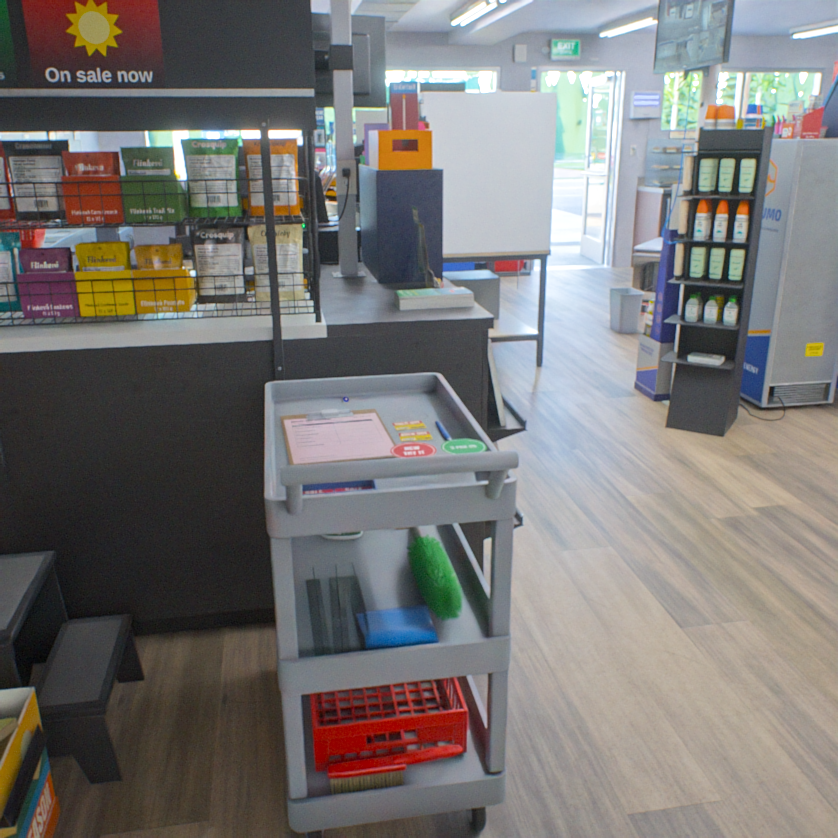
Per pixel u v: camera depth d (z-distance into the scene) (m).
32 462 2.214
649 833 1.768
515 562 2.899
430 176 2.756
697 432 4.143
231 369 2.225
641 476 3.623
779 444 3.983
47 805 1.760
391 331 2.268
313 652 1.599
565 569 2.850
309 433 1.816
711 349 4.208
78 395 2.178
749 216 3.893
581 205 17.902
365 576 1.874
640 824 1.791
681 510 3.291
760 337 4.400
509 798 1.865
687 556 2.930
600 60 8.655
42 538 2.288
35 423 2.182
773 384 4.400
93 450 2.232
